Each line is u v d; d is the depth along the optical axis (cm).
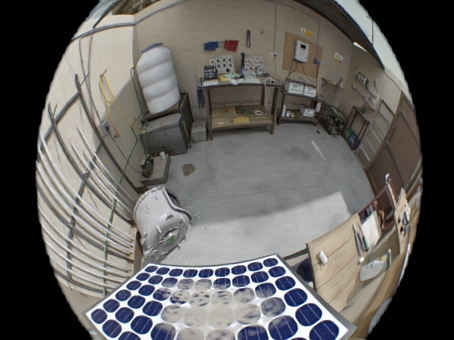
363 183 142.0
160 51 103.5
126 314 16.4
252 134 210.5
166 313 25.7
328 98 217.1
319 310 17.8
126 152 126.2
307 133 215.9
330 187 145.8
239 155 183.6
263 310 27.8
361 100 138.2
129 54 94.6
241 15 110.3
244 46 151.8
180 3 78.2
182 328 20.8
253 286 42.1
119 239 86.2
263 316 25.2
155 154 177.1
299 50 139.4
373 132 117.7
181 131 165.2
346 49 105.7
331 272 35.9
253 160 177.5
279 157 179.8
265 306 29.4
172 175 167.6
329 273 36.0
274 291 35.7
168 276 50.6
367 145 150.5
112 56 62.0
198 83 153.9
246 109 211.7
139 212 83.1
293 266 73.6
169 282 45.6
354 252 36.7
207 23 116.7
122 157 117.5
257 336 17.9
